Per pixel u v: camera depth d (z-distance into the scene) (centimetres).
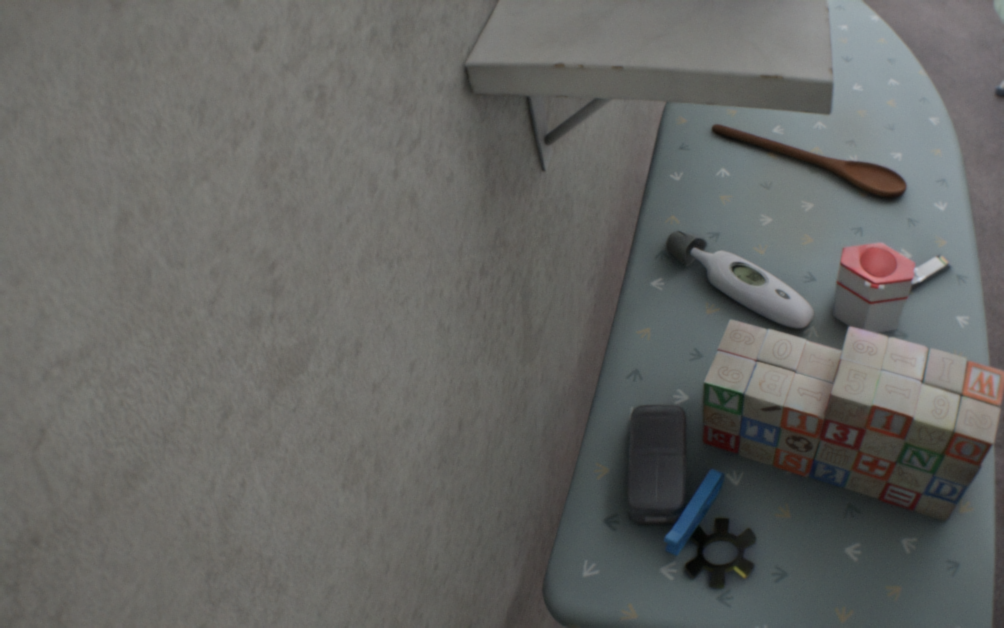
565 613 58.6
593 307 80.0
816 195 78.9
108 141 20.2
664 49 40.2
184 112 23.0
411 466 42.3
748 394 56.5
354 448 36.1
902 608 52.5
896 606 52.8
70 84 18.5
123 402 22.0
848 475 58.0
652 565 59.4
